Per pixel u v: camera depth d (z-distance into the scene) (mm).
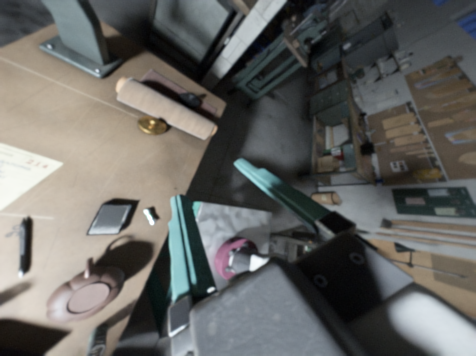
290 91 3195
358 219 2236
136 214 389
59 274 293
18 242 273
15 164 290
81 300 259
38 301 272
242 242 534
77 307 254
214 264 499
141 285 363
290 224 2138
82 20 305
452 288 1435
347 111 2466
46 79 345
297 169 2617
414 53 2845
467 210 1579
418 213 1820
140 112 453
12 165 288
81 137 358
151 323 987
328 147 2947
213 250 508
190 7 1129
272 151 2281
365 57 3343
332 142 3055
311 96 3654
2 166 281
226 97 1931
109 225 340
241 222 606
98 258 330
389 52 3184
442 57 2463
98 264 328
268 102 2539
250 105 2207
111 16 1283
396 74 2905
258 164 2013
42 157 313
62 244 304
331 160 2407
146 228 396
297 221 2260
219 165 1616
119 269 312
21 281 266
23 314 260
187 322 58
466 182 1679
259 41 2280
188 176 499
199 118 499
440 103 2138
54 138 331
